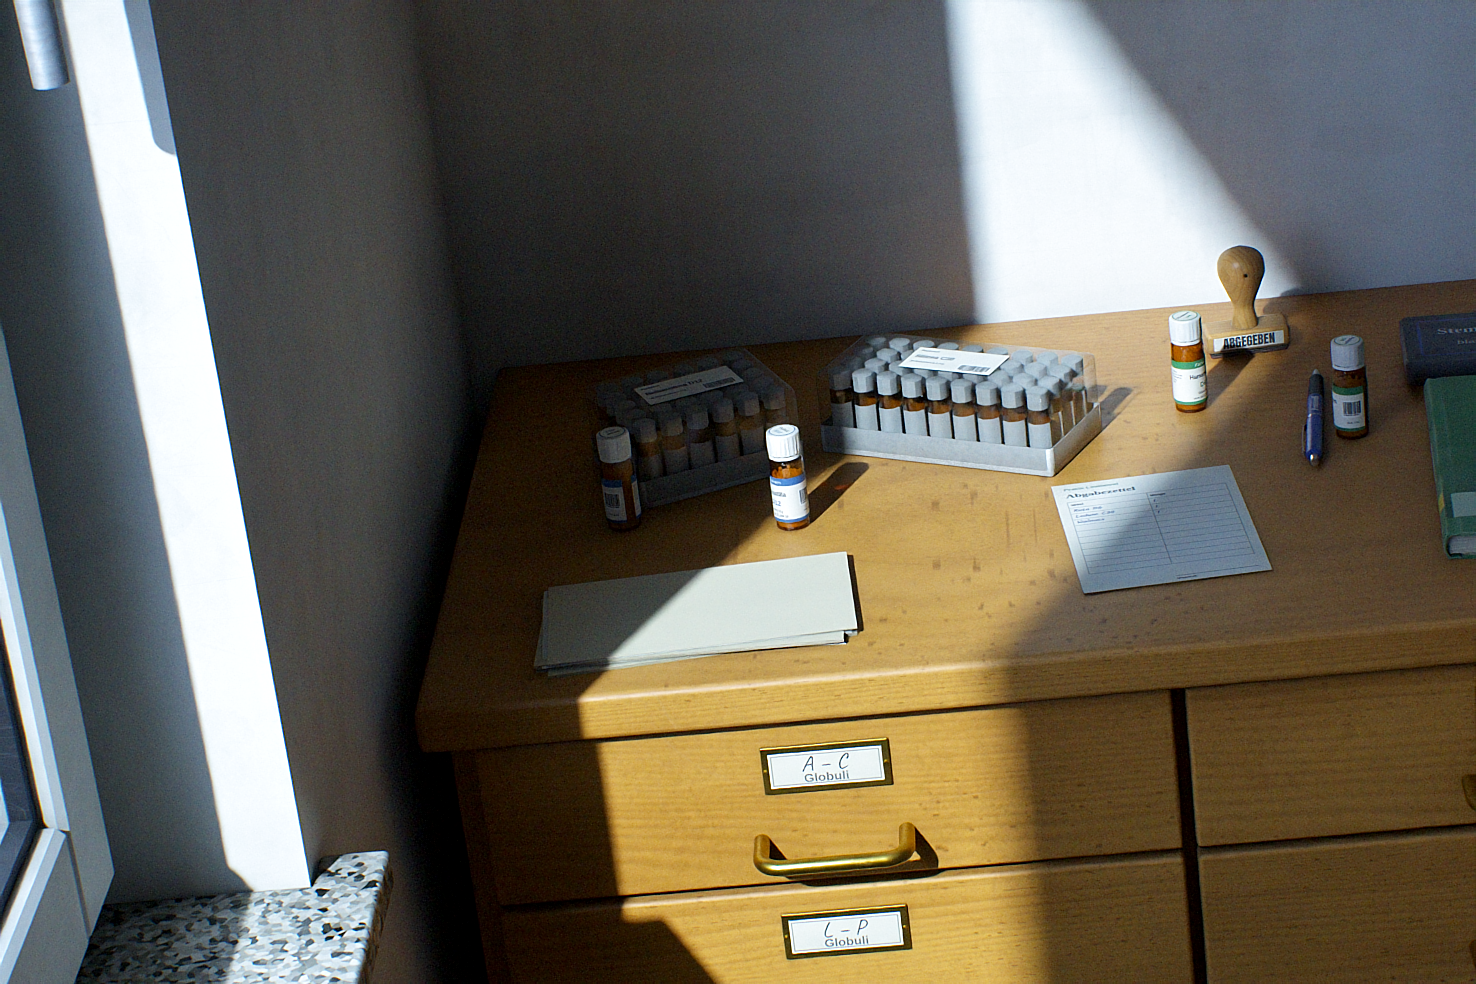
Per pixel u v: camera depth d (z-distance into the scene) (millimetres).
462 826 2400
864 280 2573
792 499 2303
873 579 2241
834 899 2207
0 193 1778
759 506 2349
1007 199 2549
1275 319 2488
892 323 2585
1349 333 2499
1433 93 2517
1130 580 2203
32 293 1797
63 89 1758
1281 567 2201
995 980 2227
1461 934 2212
